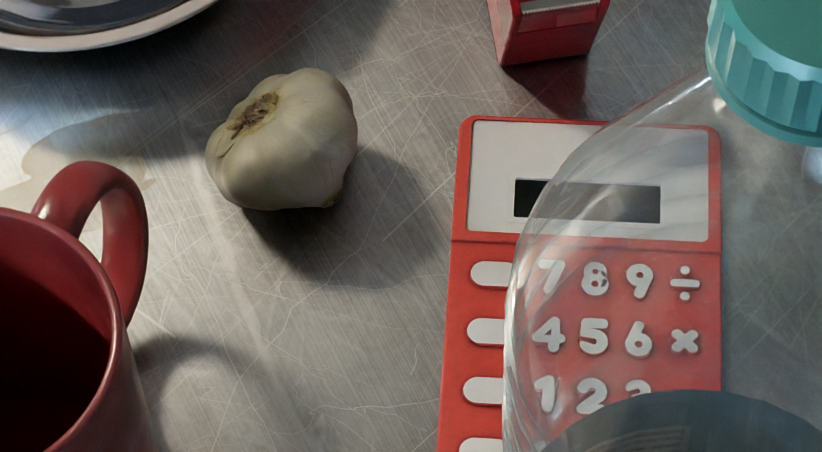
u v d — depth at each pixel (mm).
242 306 658
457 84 698
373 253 666
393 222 671
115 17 701
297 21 713
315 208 675
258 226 672
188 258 667
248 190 645
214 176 659
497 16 683
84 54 708
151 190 680
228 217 674
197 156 686
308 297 658
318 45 707
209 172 665
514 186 671
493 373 638
